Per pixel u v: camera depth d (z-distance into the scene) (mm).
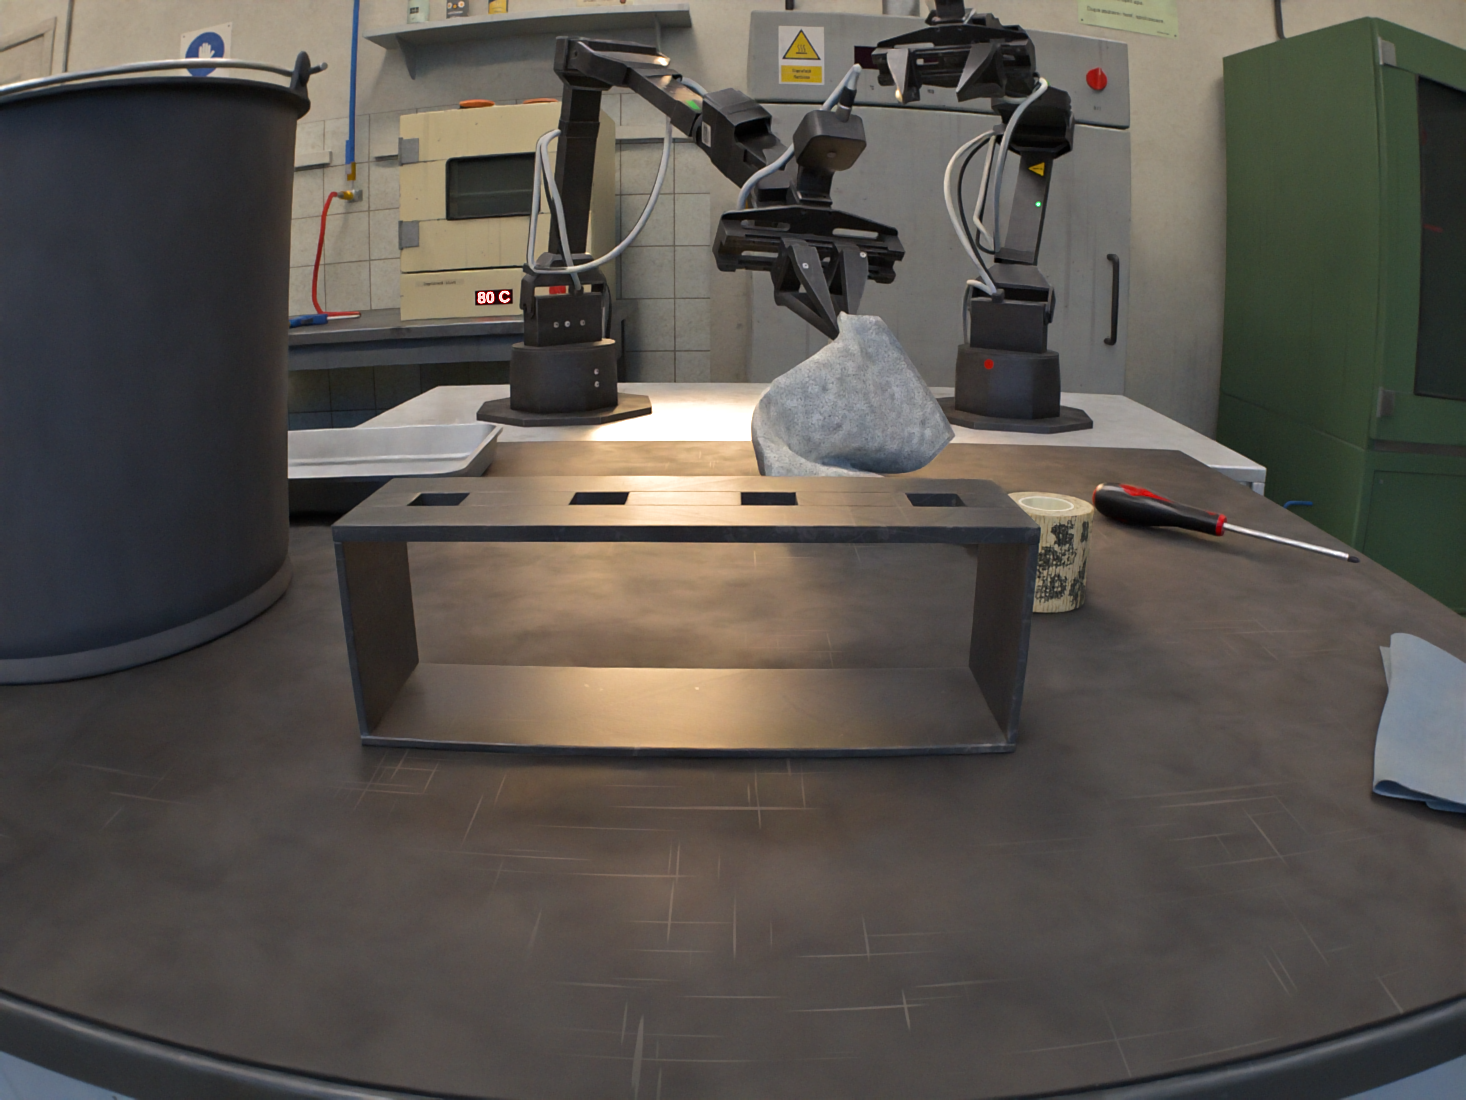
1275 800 304
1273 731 353
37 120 308
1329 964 218
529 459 829
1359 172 1868
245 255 421
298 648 440
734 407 1213
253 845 285
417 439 824
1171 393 2842
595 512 343
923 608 495
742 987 236
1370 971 211
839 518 335
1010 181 1890
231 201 402
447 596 511
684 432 1058
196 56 2544
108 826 284
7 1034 197
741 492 371
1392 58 1669
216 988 218
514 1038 215
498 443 897
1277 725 358
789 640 457
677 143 2658
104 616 393
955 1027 218
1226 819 297
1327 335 2123
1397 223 1794
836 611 492
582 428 1085
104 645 398
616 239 2740
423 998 226
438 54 2576
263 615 480
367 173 2678
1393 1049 191
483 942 250
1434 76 1675
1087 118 1843
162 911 245
